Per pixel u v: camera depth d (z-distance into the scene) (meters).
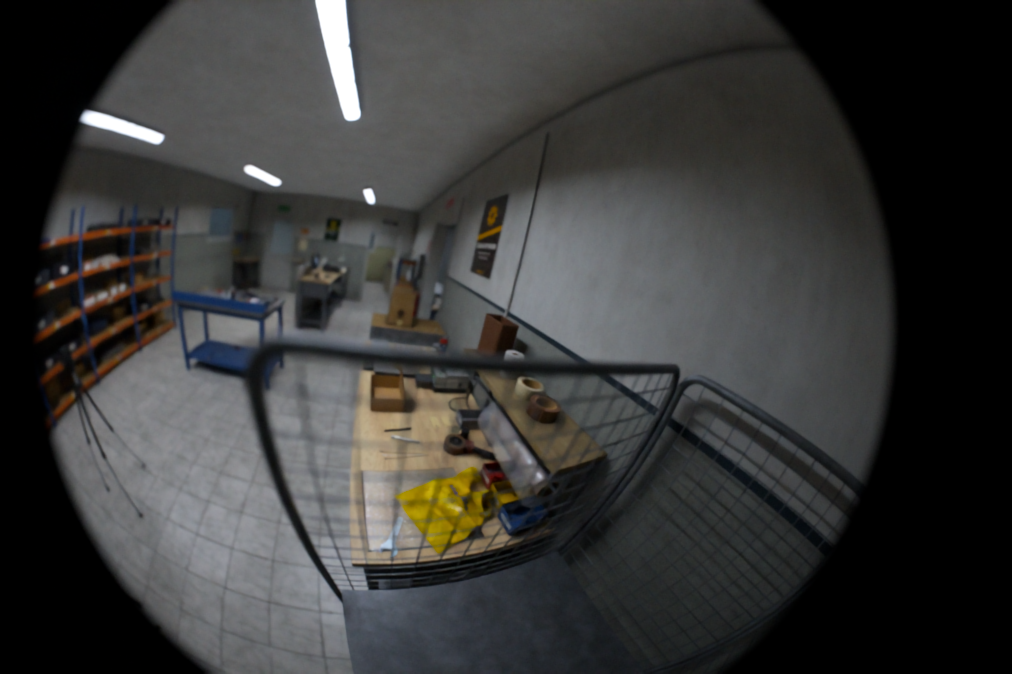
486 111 1.184
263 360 0.172
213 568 0.383
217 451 1.174
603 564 0.482
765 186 0.222
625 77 0.544
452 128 1.494
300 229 5.524
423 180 3.105
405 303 2.238
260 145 1.723
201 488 0.805
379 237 9.601
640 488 0.494
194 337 2.333
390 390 1.459
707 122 0.326
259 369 0.173
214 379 1.877
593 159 0.818
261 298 2.320
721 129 0.291
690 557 0.252
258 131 1.373
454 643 0.272
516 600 0.425
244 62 0.447
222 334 2.770
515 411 0.789
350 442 0.231
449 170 2.507
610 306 0.741
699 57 0.227
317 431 1.947
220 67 0.377
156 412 0.982
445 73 0.854
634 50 0.380
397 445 0.250
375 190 4.195
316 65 0.697
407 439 1.078
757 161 0.221
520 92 0.917
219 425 1.411
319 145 1.945
